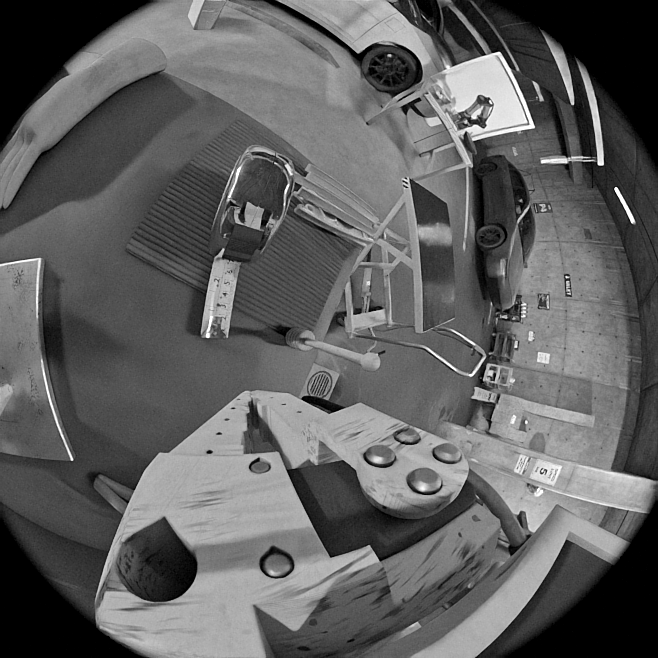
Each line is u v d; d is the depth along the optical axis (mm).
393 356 1825
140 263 123
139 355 131
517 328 4723
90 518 74
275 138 168
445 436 2858
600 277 2524
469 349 3435
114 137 72
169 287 141
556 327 3683
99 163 73
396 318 1783
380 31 551
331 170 1204
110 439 111
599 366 2279
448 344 2650
